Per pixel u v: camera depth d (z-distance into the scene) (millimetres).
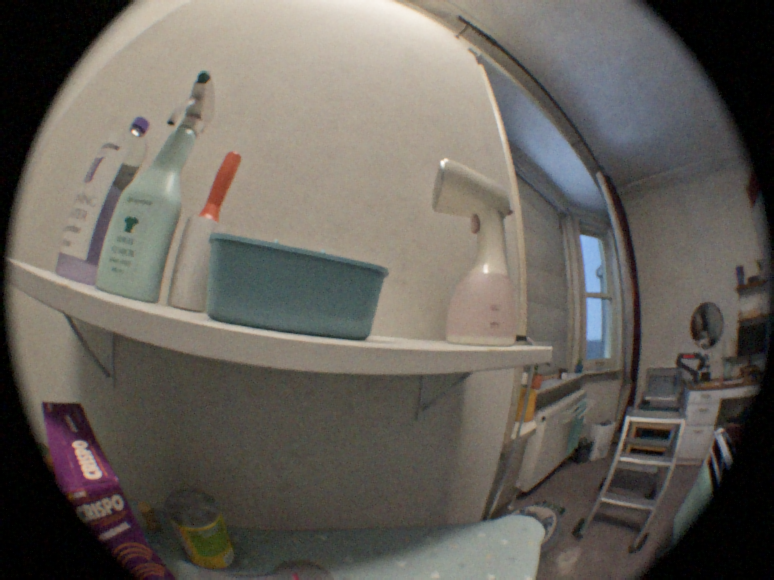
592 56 589
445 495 383
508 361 221
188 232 184
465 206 335
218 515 130
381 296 373
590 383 1578
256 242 144
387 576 145
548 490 1030
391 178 411
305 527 248
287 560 145
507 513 813
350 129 384
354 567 158
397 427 357
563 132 1313
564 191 1799
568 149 1277
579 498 802
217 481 208
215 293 134
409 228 414
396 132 434
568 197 1867
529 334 1262
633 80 533
